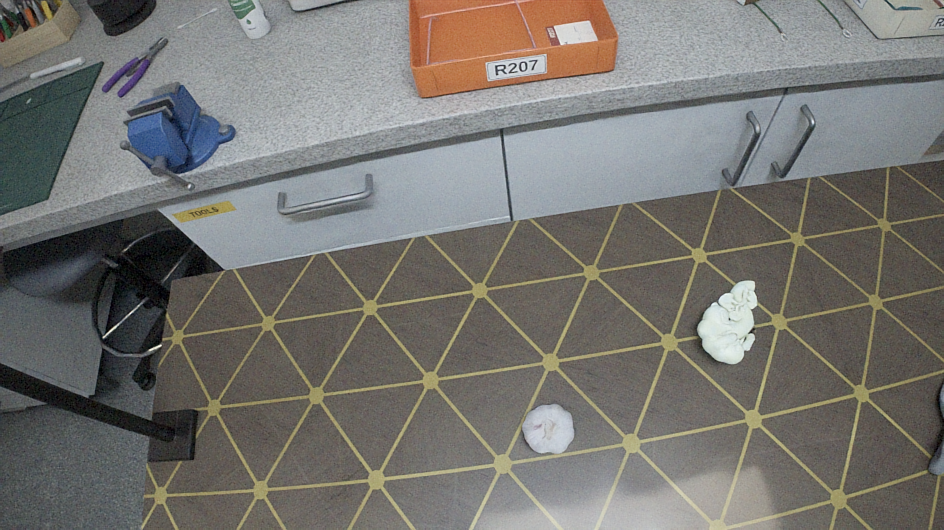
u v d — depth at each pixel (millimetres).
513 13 651
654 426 505
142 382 1404
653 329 554
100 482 1301
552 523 473
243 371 580
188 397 570
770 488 462
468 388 545
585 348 552
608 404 521
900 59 568
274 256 815
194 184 574
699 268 582
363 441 529
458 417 531
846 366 508
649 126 672
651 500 472
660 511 466
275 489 512
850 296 544
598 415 517
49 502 1280
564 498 482
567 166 725
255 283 636
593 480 487
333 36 680
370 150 609
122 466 1320
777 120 689
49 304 1216
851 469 458
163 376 587
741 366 523
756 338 536
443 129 597
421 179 704
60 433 1384
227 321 614
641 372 533
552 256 610
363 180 687
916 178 609
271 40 696
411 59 560
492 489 494
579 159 715
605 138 682
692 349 539
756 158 766
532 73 576
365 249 642
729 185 772
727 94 632
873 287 546
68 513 1261
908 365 498
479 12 659
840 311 538
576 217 632
